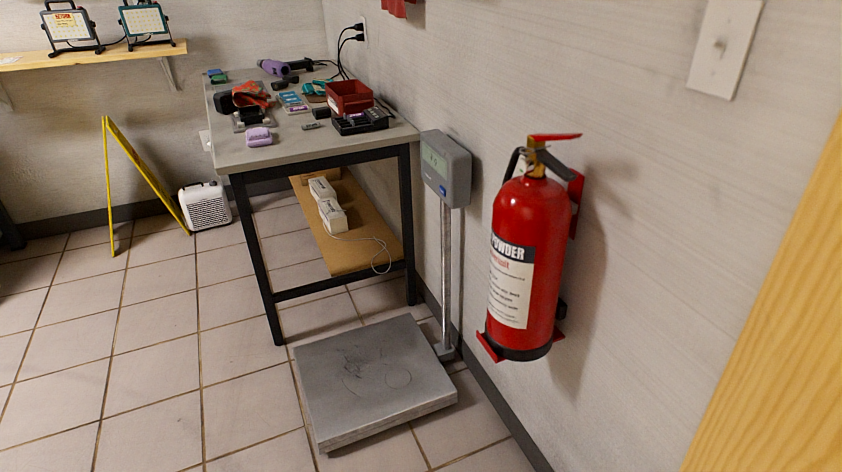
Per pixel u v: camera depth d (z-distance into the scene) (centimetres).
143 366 175.5
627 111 75.8
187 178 265.9
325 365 164.0
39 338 188.5
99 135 238.8
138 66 231.3
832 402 55.1
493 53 108.1
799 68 52.0
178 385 167.9
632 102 74.4
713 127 62.9
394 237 200.6
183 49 211.6
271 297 170.6
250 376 170.8
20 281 219.8
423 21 138.8
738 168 61.0
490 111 115.4
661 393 83.6
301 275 220.3
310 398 152.6
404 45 156.9
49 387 168.0
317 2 249.1
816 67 50.5
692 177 67.6
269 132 155.0
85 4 212.2
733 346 67.9
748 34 55.5
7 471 142.0
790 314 57.3
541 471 135.6
